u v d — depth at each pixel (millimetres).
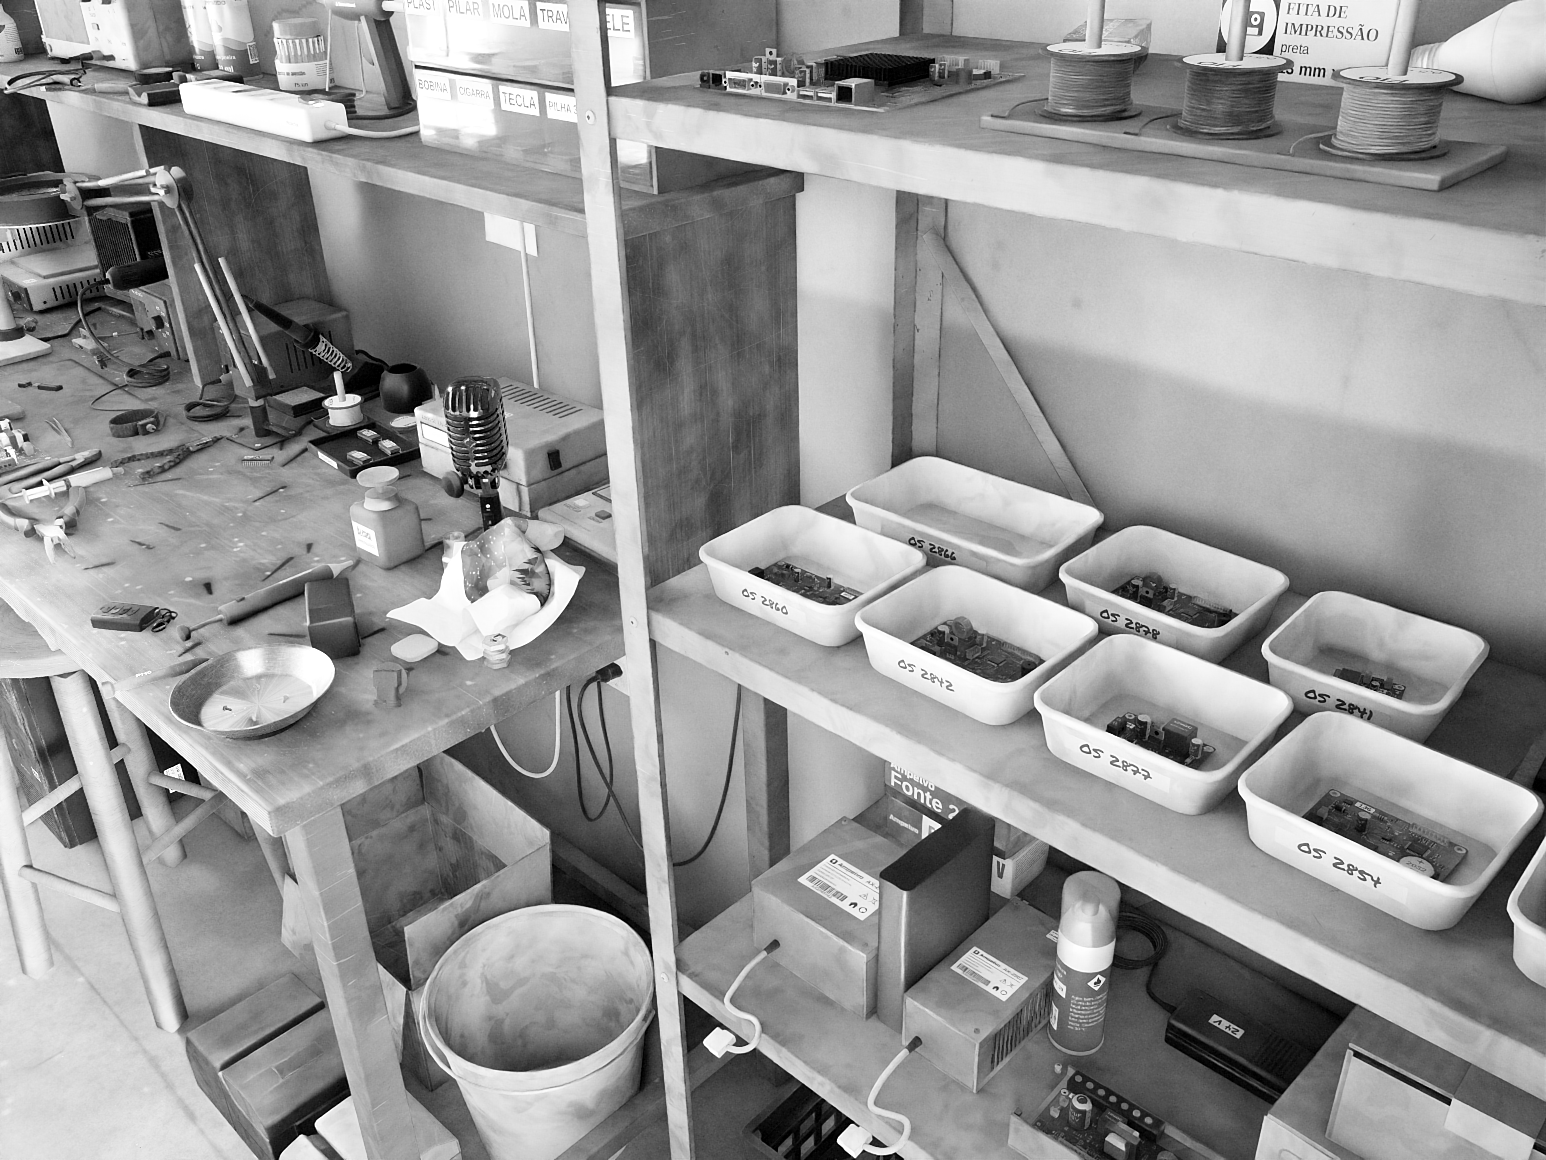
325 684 1208
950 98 905
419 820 2161
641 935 2159
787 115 864
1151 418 1210
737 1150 1801
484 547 1329
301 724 1204
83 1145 1833
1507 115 808
